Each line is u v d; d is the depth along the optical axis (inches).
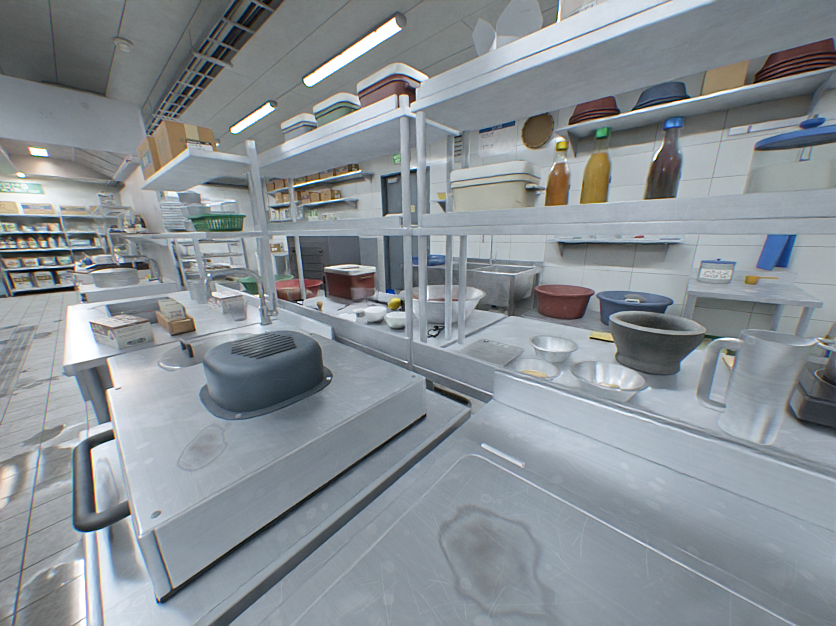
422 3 71.72
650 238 103.07
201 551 14.83
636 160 101.45
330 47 88.25
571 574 13.88
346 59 90.27
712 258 94.23
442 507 17.35
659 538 15.44
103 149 98.03
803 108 77.33
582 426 24.04
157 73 100.92
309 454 18.67
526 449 22.68
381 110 33.05
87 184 290.19
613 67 22.57
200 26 78.43
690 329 34.08
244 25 71.39
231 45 79.19
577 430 24.38
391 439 24.35
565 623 12.17
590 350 40.80
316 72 99.33
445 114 31.19
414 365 37.34
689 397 29.21
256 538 16.82
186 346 37.98
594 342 43.62
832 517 16.11
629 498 18.44
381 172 181.28
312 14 74.76
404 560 14.59
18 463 67.85
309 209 233.72
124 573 15.18
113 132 99.04
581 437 23.88
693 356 38.39
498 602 12.89
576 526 16.11
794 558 14.98
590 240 106.91
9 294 261.93
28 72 99.01
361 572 14.11
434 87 28.18
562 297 104.81
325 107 42.61
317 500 19.14
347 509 18.48
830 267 79.72
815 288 82.09
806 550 15.34
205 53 82.41
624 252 109.07
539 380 26.68
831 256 79.25
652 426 20.80
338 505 18.76
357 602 12.97
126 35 81.46
